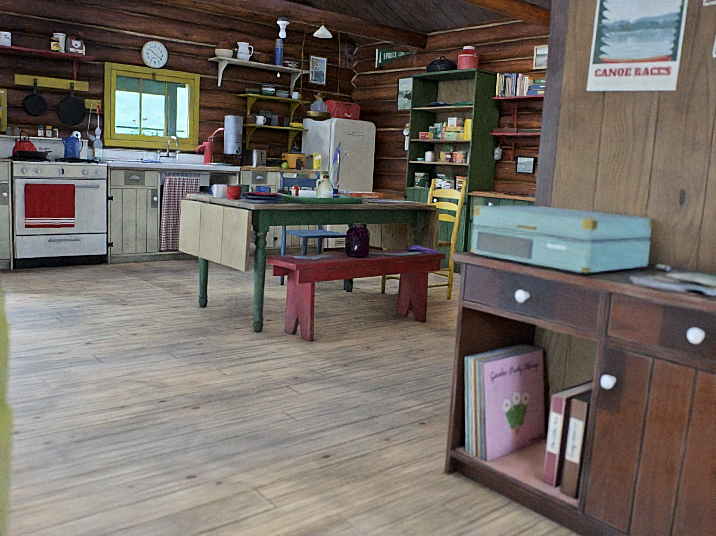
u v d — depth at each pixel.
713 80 1.822
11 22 5.482
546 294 1.794
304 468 2.117
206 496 1.901
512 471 1.977
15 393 2.601
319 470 2.109
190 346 3.409
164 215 5.993
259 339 3.619
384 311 4.496
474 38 6.486
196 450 2.200
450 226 6.338
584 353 2.169
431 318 4.362
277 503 1.887
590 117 2.130
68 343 3.329
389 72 7.506
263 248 3.701
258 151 6.859
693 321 1.486
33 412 2.424
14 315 3.817
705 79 1.839
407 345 3.665
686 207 1.905
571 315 1.736
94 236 5.584
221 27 6.765
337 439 2.358
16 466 1.999
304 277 3.533
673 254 1.944
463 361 2.083
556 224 1.740
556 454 1.873
